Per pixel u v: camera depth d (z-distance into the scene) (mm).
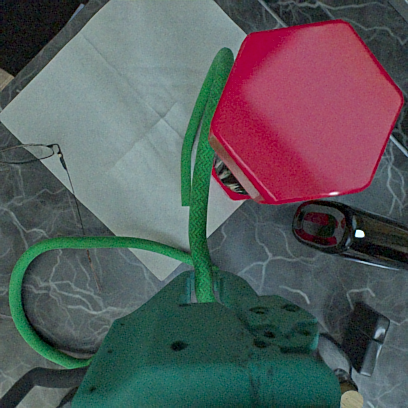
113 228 275
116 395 63
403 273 277
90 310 278
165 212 275
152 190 274
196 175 147
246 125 113
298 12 248
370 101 112
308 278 277
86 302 278
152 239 275
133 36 269
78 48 270
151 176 274
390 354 279
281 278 277
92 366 73
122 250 276
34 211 276
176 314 82
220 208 273
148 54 270
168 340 70
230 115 113
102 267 277
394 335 278
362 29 225
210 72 224
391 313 278
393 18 225
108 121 272
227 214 273
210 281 152
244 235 276
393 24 225
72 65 270
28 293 278
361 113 113
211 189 272
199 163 146
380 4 224
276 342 71
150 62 270
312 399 62
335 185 113
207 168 147
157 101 271
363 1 224
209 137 131
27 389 85
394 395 280
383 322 240
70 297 278
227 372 61
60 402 273
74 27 271
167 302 115
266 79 112
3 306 278
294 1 242
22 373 280
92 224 276
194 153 271
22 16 896
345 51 112
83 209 275
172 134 272
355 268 277
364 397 280
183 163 259
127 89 271
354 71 112
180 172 271
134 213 275
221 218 273
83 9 270
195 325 76
